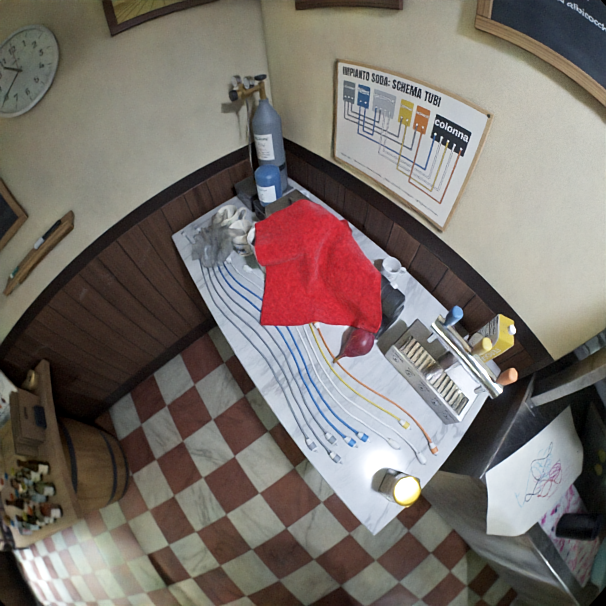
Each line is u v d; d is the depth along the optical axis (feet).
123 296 3.074
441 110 1.178
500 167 1.078
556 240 0.928
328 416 1.801
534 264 1.164
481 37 0.609
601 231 0.577
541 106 0.595
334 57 1.542
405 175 1.805
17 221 1.277
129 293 3.128
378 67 1.312
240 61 1.994
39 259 1.721
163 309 3.843
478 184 1.299
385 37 1.090
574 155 0.565
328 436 1.680
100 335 3.115
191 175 2.699
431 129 1.340
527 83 0.582
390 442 1.610
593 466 0.741
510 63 0.586
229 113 2.429
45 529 0.991
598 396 1.110
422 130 1.407
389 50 1.154
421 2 0.692
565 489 0.802
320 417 1.802
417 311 2.200
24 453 1.292
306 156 2.837
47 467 1.465
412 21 0.853
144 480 3.528
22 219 1.322
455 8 0.575
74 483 2.020
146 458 3.778
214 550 2.881
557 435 1.125
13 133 0.793
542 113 0.616
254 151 3.060
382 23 1.011
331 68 1.656
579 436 1.000
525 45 0.409
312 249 2.049
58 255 1.950
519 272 1.314
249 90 1.958
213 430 4.129
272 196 2.506
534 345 1.388
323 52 1.577
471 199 1.417
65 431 2.443
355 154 2.134
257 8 1.544
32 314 1.948
